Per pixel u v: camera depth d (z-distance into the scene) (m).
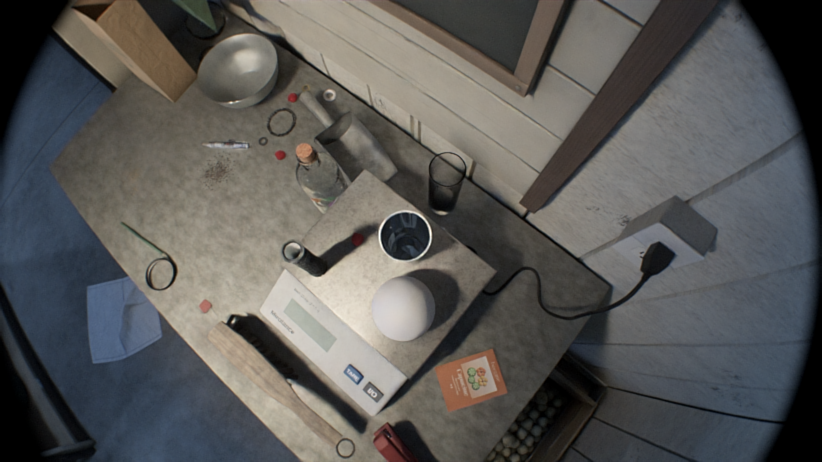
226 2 0.882
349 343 0.614
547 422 1.338
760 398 0.593
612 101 0.341
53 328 1.636
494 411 0.650
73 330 1.630
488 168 0.641
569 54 0.339
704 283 0.490
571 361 1.449
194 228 0.757
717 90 0.276
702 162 0.345
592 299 0.688
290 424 0.660
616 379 1.219
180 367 1.571
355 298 0.604
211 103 0.828
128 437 1.505
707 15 0.214
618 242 0.488
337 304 0.603
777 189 0.295
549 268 0.705
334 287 0.610
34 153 1.894
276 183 0.772
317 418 0.595
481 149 0.605
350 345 0.614
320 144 0.762
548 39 0.322
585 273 0.700
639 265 0.493
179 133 0.814
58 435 1.397
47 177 1.844
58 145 1.891
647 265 0.415
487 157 0.613
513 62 0.384
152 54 0.711
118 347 1.596
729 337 0.539
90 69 1.557
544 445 1.312
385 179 0.758
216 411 1.522
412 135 0.807
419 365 0.575
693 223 0.397
